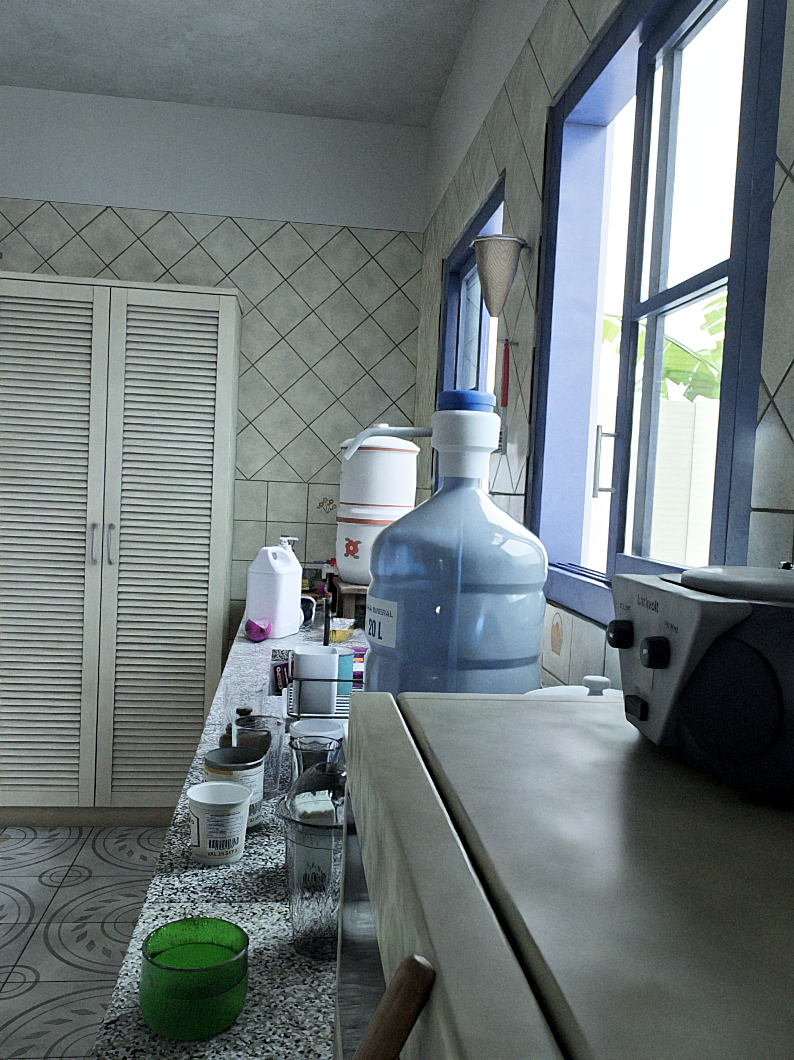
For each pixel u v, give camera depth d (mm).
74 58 3101
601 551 7049
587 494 1877
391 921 345
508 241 1846
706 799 420
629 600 515
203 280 3478
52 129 3380
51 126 3379
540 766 458
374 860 413
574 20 1648
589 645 1424
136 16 2795
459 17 2706
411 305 3582
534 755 477
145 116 3417
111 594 3140
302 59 3025
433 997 253
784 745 395
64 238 3407
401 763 455
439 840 358
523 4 2060
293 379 3544
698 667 431
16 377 3060
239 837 982
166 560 3162
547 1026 238
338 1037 576
